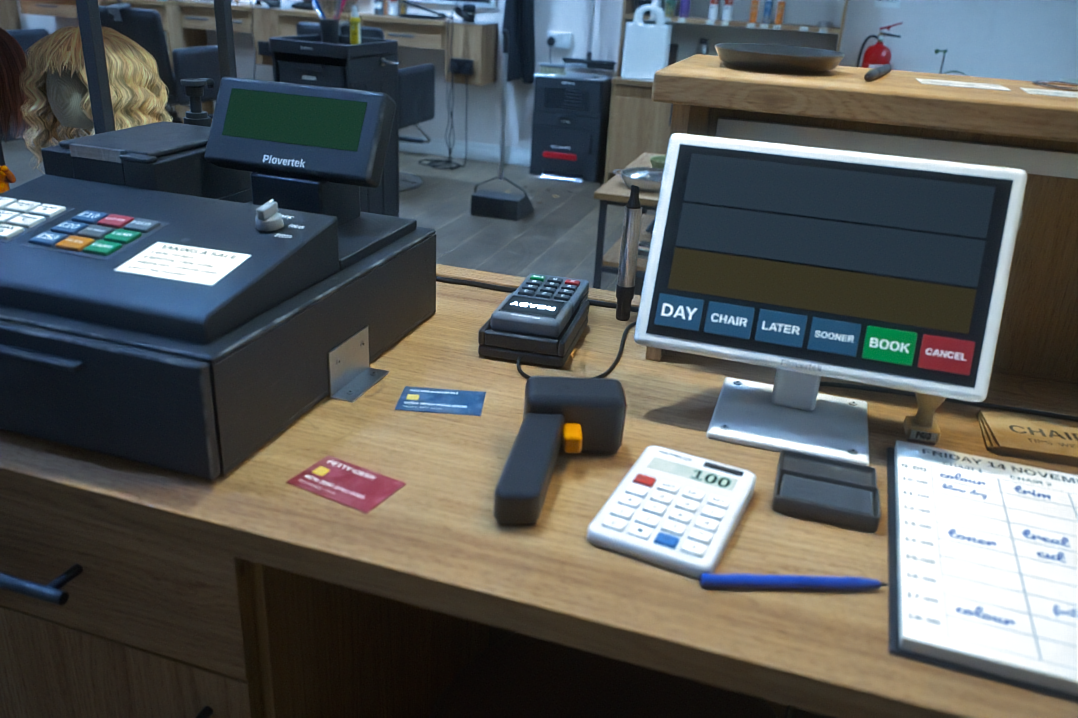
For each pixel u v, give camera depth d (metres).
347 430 0.836
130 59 1.505
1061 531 0.717
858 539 0.716
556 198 4.954
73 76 1.469
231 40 1.609
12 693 0.904
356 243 0.963
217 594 0.750
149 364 0.705
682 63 0.979
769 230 0.833
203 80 1.199
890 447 0.863
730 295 0.840
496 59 5.547
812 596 0.646
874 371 0.805
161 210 0.901
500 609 0.632
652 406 0.917
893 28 4.813
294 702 0.850
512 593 0.631
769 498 0.766
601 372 0.988
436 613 1.202
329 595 0.882
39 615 0.840
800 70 0.921
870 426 0.902
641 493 0.728
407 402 0.894
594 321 1.131
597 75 5.326
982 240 0.785
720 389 0.964
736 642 0.597
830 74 0.953
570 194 5.060
